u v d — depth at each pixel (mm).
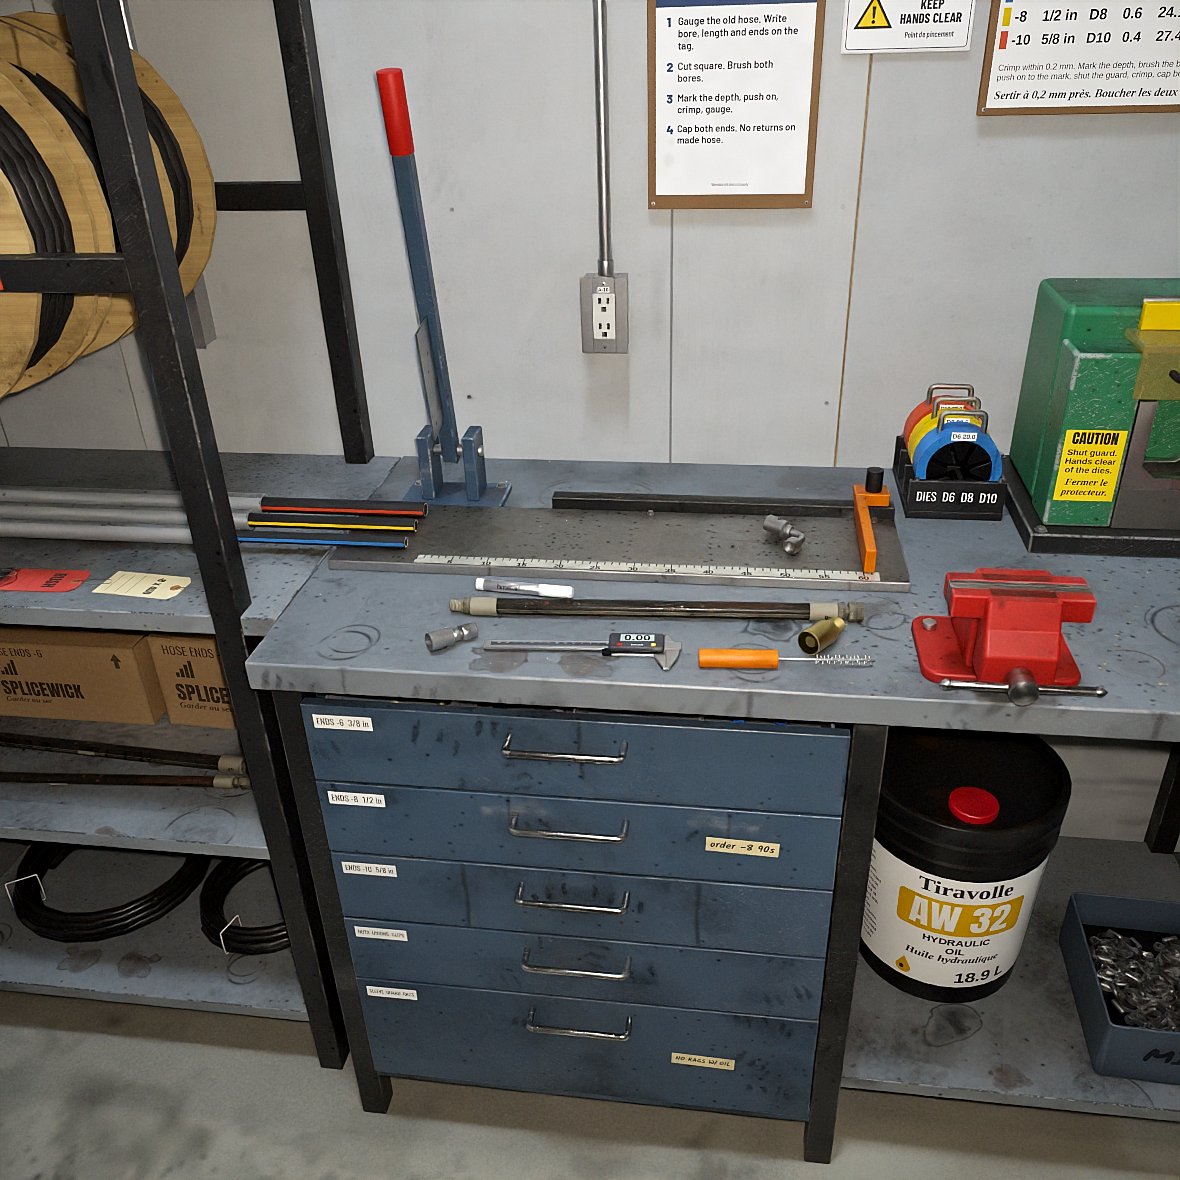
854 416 1691
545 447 1792
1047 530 1426
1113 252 1519
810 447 1727
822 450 1726
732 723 1230
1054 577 1121
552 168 1568
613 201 1580
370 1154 1658
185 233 1579
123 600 1398
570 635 1285
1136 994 1594
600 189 1552
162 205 1132
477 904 1420
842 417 1694
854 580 1353
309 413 1822
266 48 1541
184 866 1954
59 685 1810
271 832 1532
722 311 1638
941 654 1199
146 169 1100
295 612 1354
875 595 1348
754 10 1423
